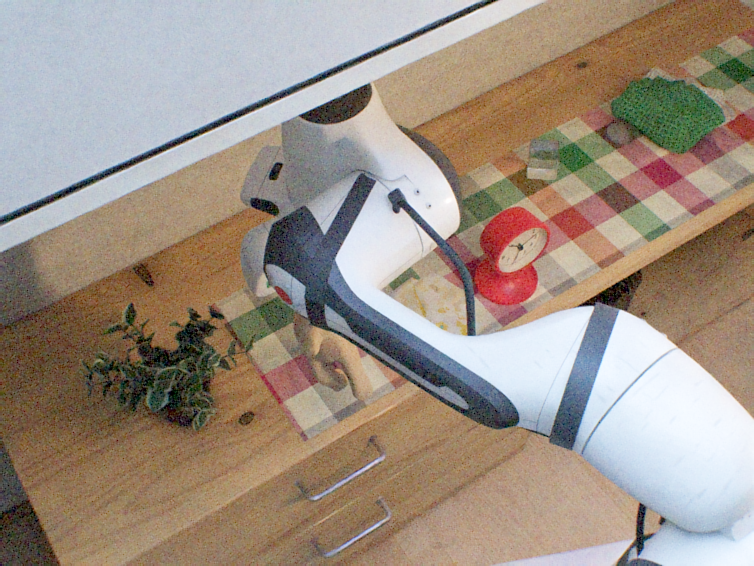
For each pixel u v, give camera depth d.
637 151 1.668
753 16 1.877
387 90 1.632
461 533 1.811
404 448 1.529
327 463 1.413
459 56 1.675
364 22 0.578
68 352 1.467
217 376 1.428
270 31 0.543
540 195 1.616
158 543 1.274
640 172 1.637
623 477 0.684
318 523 1.541
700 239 2.116
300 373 1.423
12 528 1.860
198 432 1.371
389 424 1.439
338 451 1.406
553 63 1.820
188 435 1.369
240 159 1.548
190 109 0.549
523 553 1.781
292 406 1.389
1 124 0.487
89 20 0.475
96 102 0.510
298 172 0.837
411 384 1.403
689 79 1.763
